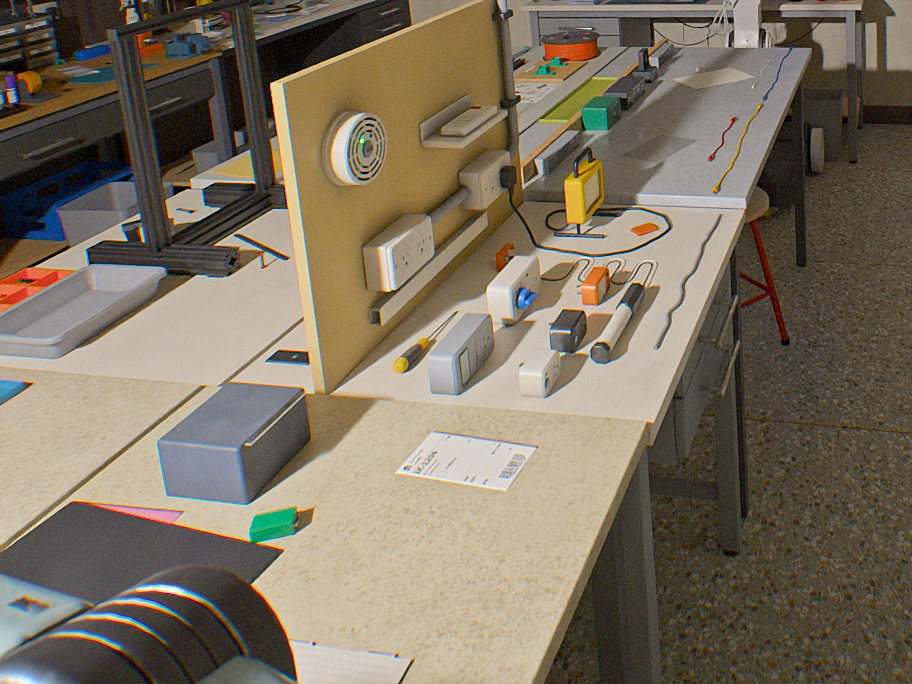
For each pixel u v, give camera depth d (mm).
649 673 1317
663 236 1764
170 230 1725
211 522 1042
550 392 1289
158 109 3313
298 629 895
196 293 1623
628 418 1224
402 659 854
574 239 1768
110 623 384
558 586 933
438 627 891
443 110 1615
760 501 2121
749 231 3525
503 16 1803
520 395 1285
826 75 4721
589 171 1790
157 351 1441
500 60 1844
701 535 2028
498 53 1835
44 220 3300
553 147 2126
